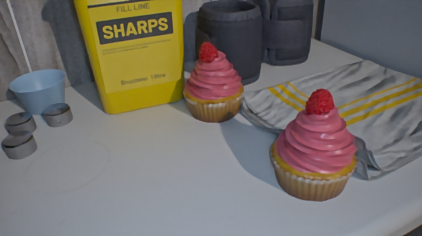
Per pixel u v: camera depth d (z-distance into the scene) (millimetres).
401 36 427
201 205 246
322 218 230
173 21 335
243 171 277
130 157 300
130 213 241
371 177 260
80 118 365
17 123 329
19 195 261
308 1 435
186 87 347
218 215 237
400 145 293
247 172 276
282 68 465
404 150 287
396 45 438
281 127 322
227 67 338
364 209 235
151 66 351
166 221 233
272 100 374
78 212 243
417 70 418
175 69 364
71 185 269
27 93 350
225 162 289
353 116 338
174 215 238
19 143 298
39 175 282
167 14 329
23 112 349
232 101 331
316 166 224
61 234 226
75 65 430
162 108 377
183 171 280
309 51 479
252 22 382
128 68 343
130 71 345
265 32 451
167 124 347
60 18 396
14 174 284
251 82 423
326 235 217
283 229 223
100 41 318
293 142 235
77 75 437
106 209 245
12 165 295
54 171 286
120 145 317
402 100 363
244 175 273
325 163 222
